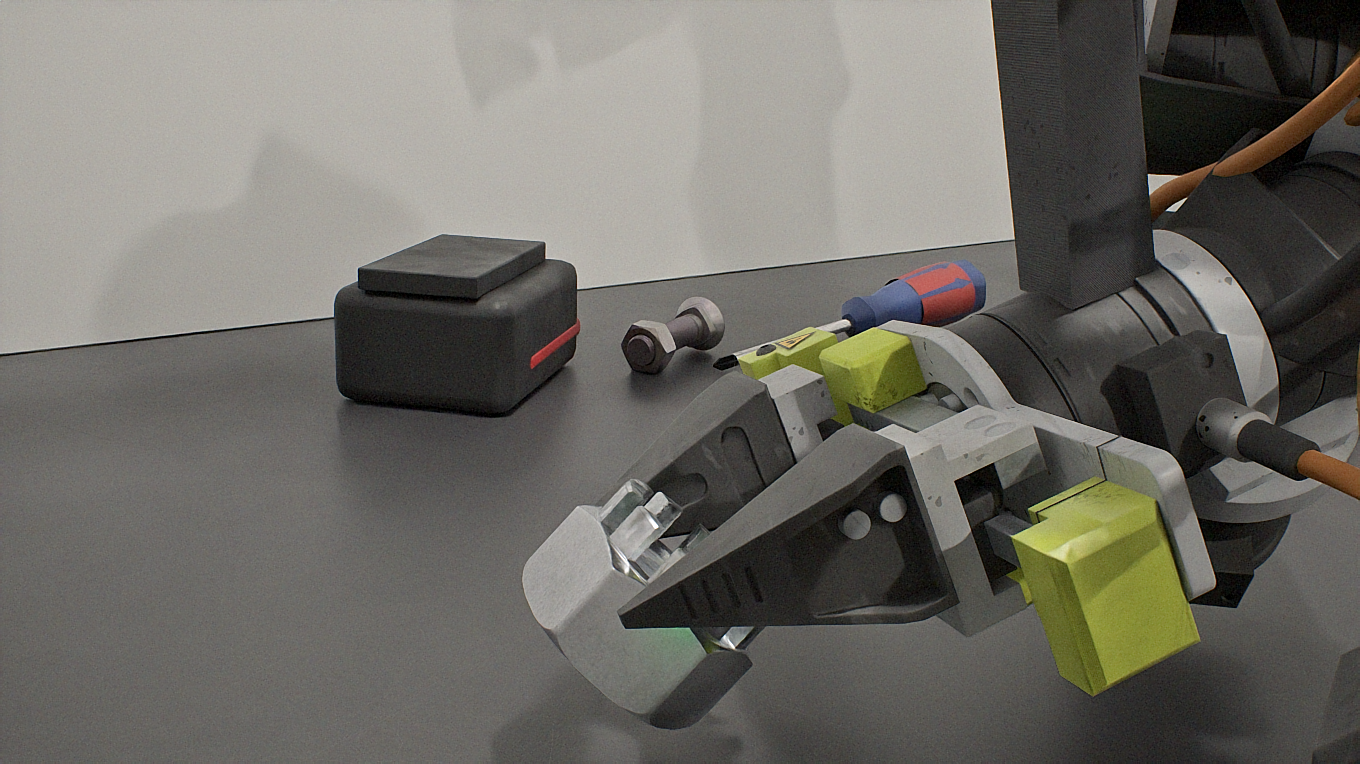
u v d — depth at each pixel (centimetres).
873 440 27.1
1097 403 30.1
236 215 68.3
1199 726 34.2
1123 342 30.5
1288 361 31.2
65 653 35.9
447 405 56.9
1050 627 25.4
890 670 36.5
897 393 32.6
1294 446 27.4
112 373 61.1
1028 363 30.3
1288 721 34.7
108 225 64.8
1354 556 45.4
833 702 34.7
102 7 62.5
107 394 58.0
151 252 66.2
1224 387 29.8
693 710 30.5
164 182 65.8
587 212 80.7
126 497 46.7
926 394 32.8
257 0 66.5
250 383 60.3
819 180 91.1
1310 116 29.6
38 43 61.2
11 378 59.8
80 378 60.2
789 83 87.6
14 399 56.9
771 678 35.8
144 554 42.1
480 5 73.5
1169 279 31.1
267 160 68.6
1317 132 34.3
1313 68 35.6
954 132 97.9
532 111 76.9
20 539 43.0
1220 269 31.2
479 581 41.0
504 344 55.8
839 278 87.9
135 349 65.2
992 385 29.9
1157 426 29.8
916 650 37.6
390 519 45.5
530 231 78.6
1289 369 31.3
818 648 37.5
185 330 68.1
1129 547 24.3
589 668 28.9
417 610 39.0
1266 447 27.9
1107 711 34.8
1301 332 30.7
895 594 27.4
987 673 36.5
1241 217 31.7
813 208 91.4
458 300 55.8
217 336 68.1
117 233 65.1
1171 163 37.8
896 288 71.3
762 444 34.0
